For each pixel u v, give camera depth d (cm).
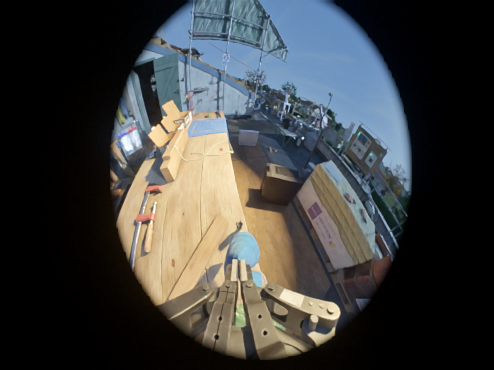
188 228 22.9
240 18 110.7
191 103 75.6
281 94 414.4
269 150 229.4
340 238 67.0
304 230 114.1
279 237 103.5
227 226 28.3
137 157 72.9
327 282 63.7
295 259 86.6
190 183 34.0
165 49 76.4
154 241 14.1
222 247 23.4
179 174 34.6
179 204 26.5
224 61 180.1
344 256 58.0
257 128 303.3
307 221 123.2
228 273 6.3
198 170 39.7
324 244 87.1
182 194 29.5
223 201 33.9
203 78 191.5
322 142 268.4
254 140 209.8
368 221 54.9
